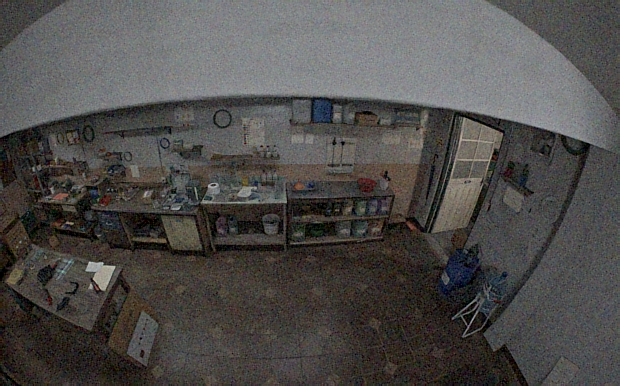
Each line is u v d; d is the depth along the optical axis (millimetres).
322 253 3312
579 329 678
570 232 1042
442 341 1898
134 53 255
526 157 1690
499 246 2017
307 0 260
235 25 264
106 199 2613
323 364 1809
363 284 2781
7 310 901
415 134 3334
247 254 3212
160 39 254
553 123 385
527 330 1311
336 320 2299
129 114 2705
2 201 1702
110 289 1502
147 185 3160
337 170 3422
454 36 292
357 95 324
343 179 3518
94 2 199
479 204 3787
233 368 1694
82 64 238
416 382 1519
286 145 3199
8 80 184
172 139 2959
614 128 459
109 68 254
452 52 304
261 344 1986
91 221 3071
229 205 2843
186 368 1584
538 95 347
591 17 93
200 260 3002
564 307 958
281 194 3102
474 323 2012
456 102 341
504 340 1490
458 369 1532
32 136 2399
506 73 323
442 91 331
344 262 3150
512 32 286
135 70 266
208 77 289
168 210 2692
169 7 237
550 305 1135
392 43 294
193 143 3026
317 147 3261
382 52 299
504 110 356
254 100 2895
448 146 3078
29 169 2386
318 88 314
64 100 253
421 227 3756
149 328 1801
